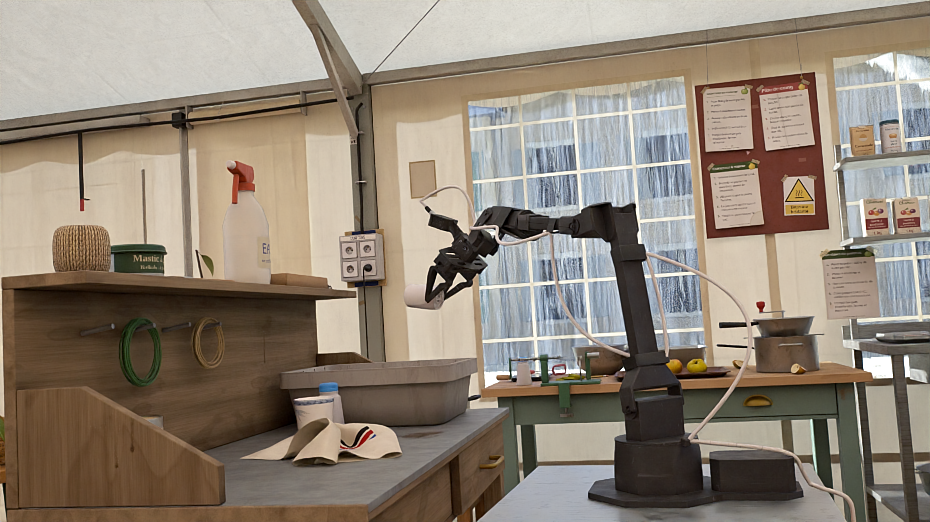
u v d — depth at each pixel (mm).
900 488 3385
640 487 1190
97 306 1324
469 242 1631
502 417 1982
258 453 1469
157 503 1086
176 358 1535
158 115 4490
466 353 4064
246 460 1446
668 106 3920
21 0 3685
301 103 4182
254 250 1692
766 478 1163
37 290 1197
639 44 3906
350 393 1816
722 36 3827
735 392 3063
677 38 3870
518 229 1520
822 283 3735
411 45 4005
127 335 1333
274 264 4284
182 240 4420
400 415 1799
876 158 3360
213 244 4363
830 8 3717
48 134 4489
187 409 1558
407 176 4180
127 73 4224
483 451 1770
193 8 3748
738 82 3838
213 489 1070
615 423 3896
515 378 3465
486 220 1596
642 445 1214
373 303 4118
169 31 3897
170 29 3883
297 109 4245
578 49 3967
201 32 3908
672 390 1282
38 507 1124
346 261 4049
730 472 1177
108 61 4126
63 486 1117
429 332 4115
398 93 4208
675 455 1185
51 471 1122
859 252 3545
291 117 4309
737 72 3867
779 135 3783
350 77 4038
